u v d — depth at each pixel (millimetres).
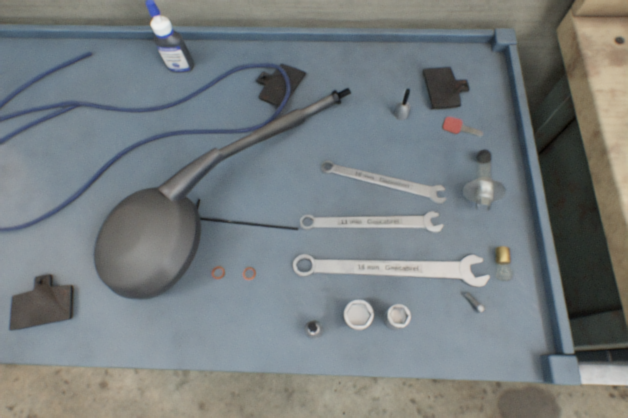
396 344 412
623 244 421
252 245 454
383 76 540
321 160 494
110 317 426
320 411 1143
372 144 501
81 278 443
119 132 513
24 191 484
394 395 1156
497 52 552
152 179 487
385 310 425
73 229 464
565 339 397
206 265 446
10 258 452
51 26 561
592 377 752
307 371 404
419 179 482
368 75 541
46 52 564
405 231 458
